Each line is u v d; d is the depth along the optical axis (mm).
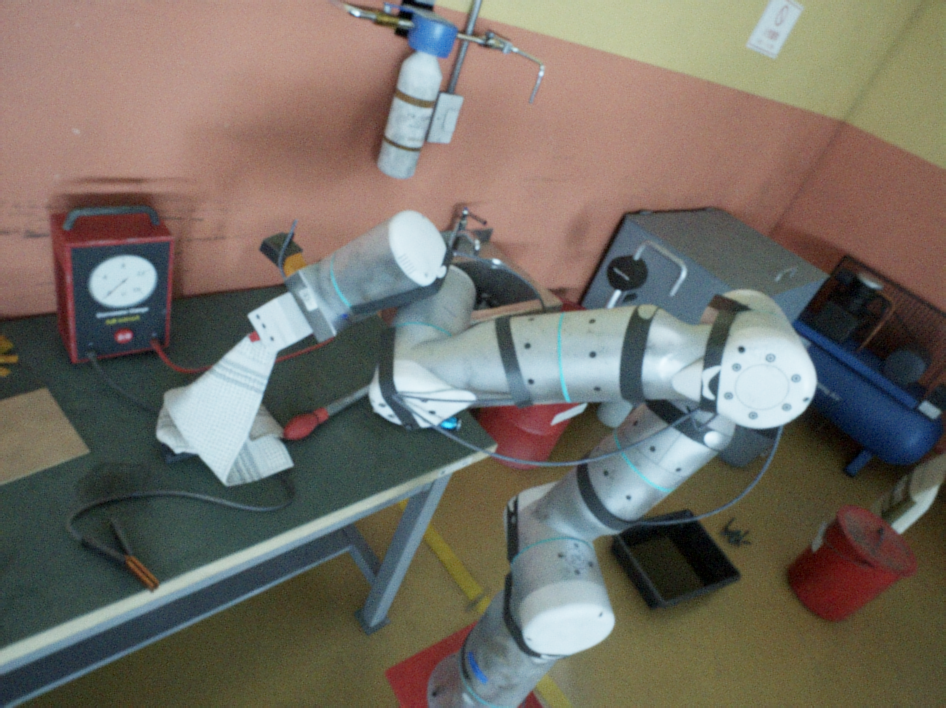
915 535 2967
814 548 2321
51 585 773
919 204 3190
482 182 1740
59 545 817
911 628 2415
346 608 1719
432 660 1035
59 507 860
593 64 1721
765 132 2783
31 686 1165
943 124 3050
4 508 831
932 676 2238
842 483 3129
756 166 2970
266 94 1168
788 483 2963
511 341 658
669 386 611
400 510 2060
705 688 1888
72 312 1000
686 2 1813
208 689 1436
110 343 1083
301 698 1490
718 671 1955
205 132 1138
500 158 1724
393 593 1626
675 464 698
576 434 2718
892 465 3468
